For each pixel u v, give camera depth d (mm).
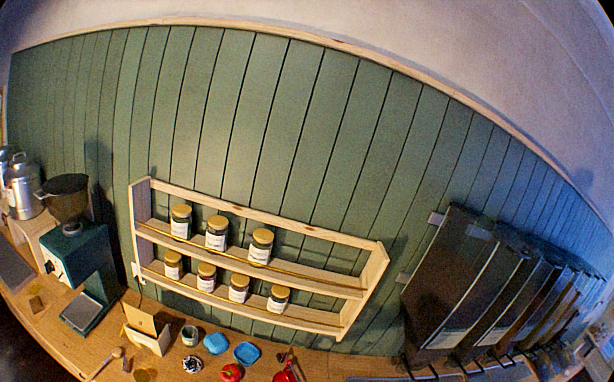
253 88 566
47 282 634
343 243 703
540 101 512
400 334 887
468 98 516
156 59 533
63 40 467
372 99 560
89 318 617
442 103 544
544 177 582
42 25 430
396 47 530
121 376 512
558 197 603
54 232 515
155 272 700
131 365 575
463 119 552
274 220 687
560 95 479
